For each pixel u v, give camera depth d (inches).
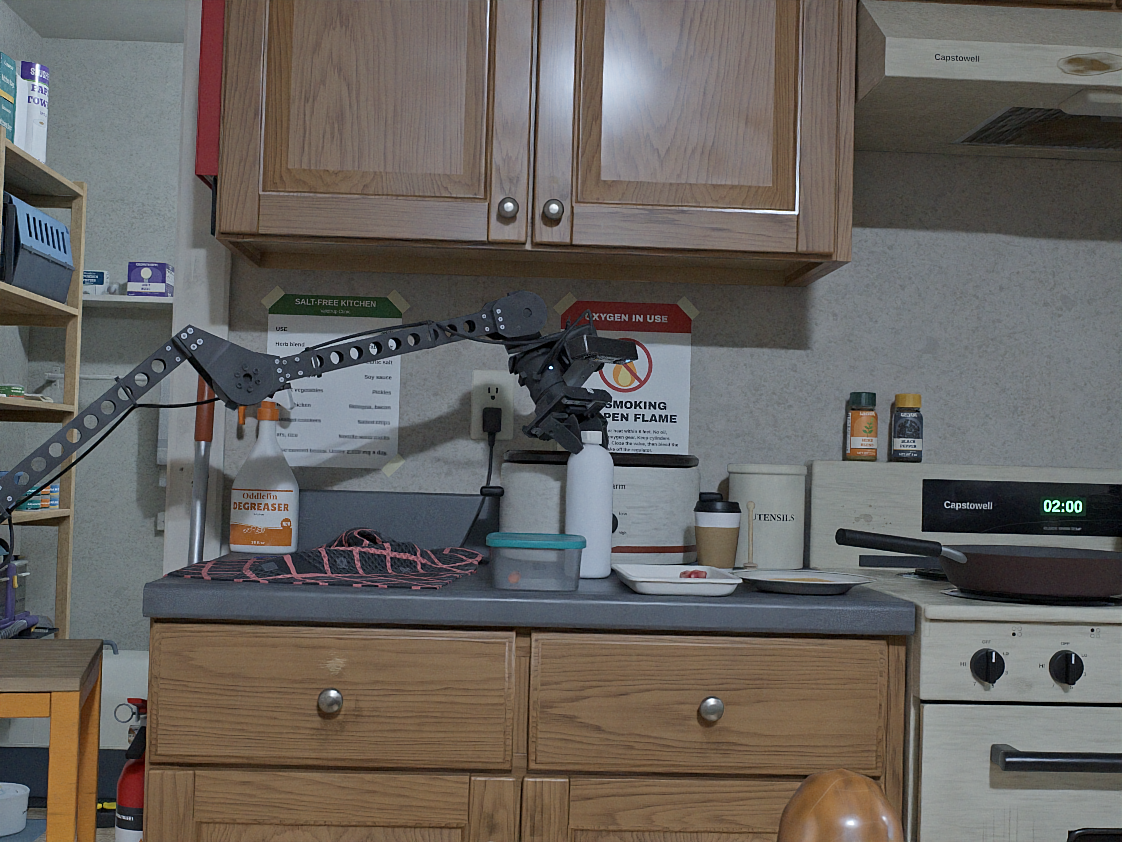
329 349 72.41
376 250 86.83
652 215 77.61
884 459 90.53
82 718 72.41
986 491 87.68
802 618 64.80
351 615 63.87
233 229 76.53
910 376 90.78
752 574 72.08
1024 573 66.17
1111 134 85.53
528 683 65.52
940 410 90.80
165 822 63.79
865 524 87.37
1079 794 64.18
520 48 77.56
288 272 89.16
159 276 176.91
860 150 90.93
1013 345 91.15
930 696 64.33
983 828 63.93
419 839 64.54
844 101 79.08
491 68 77.49
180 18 174.95
